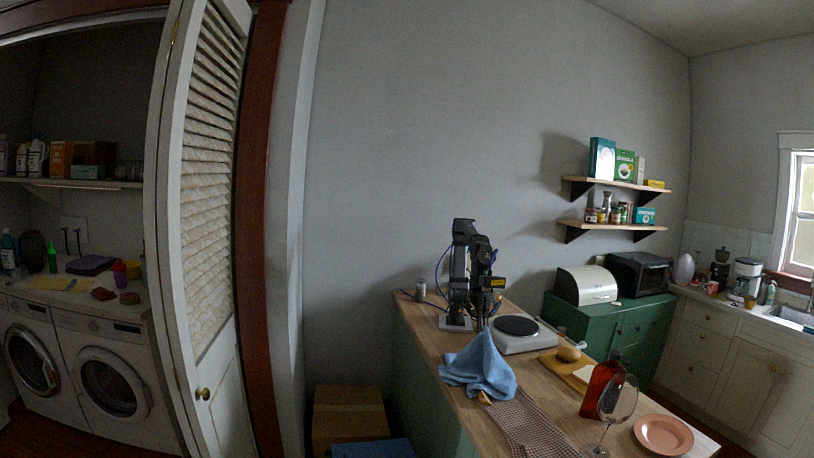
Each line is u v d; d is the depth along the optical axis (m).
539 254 1.918
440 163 1.694
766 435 0.907
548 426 0.674
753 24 1.300
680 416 1.568
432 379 1.087
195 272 0.677
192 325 0.646
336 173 1.568
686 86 2.194
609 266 2.005
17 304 0.802
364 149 1.589
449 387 0.871
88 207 1.375
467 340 1.179
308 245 1.571
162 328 0.537
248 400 1.005
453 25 1.625
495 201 1.799
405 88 1.604
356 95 1.547
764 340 1.143
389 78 1.577
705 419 1.418
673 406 1.697
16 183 1.080
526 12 1.725
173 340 0.545
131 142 1.426
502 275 1.866
